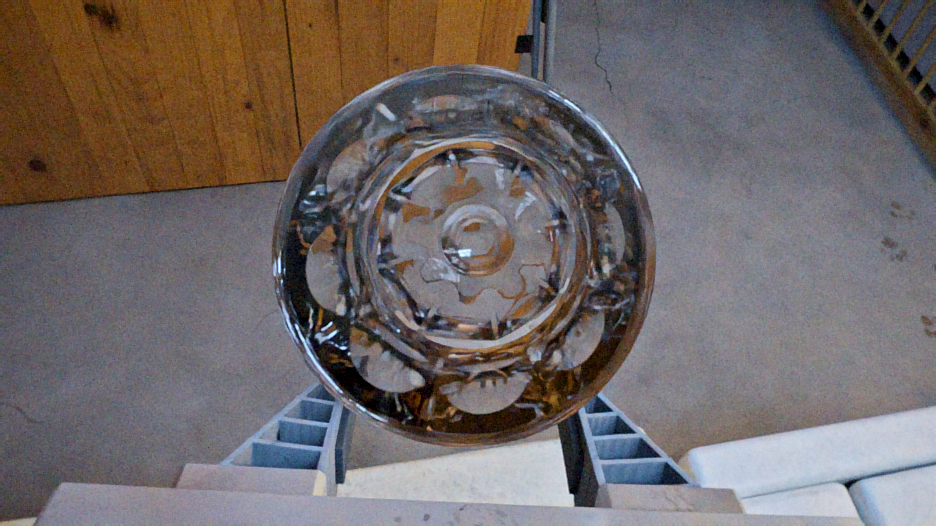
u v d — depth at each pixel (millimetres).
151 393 1410
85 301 1503
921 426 488
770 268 1712
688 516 130
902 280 1730
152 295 1525
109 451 1342
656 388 1516
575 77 2006
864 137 1986
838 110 2035
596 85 1997
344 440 171
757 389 1536
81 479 1310
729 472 458
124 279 1540
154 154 1564
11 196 1580
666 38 2134
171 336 1479
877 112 2047
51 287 1513
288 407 174
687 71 2064
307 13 1360
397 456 1389
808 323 1638
